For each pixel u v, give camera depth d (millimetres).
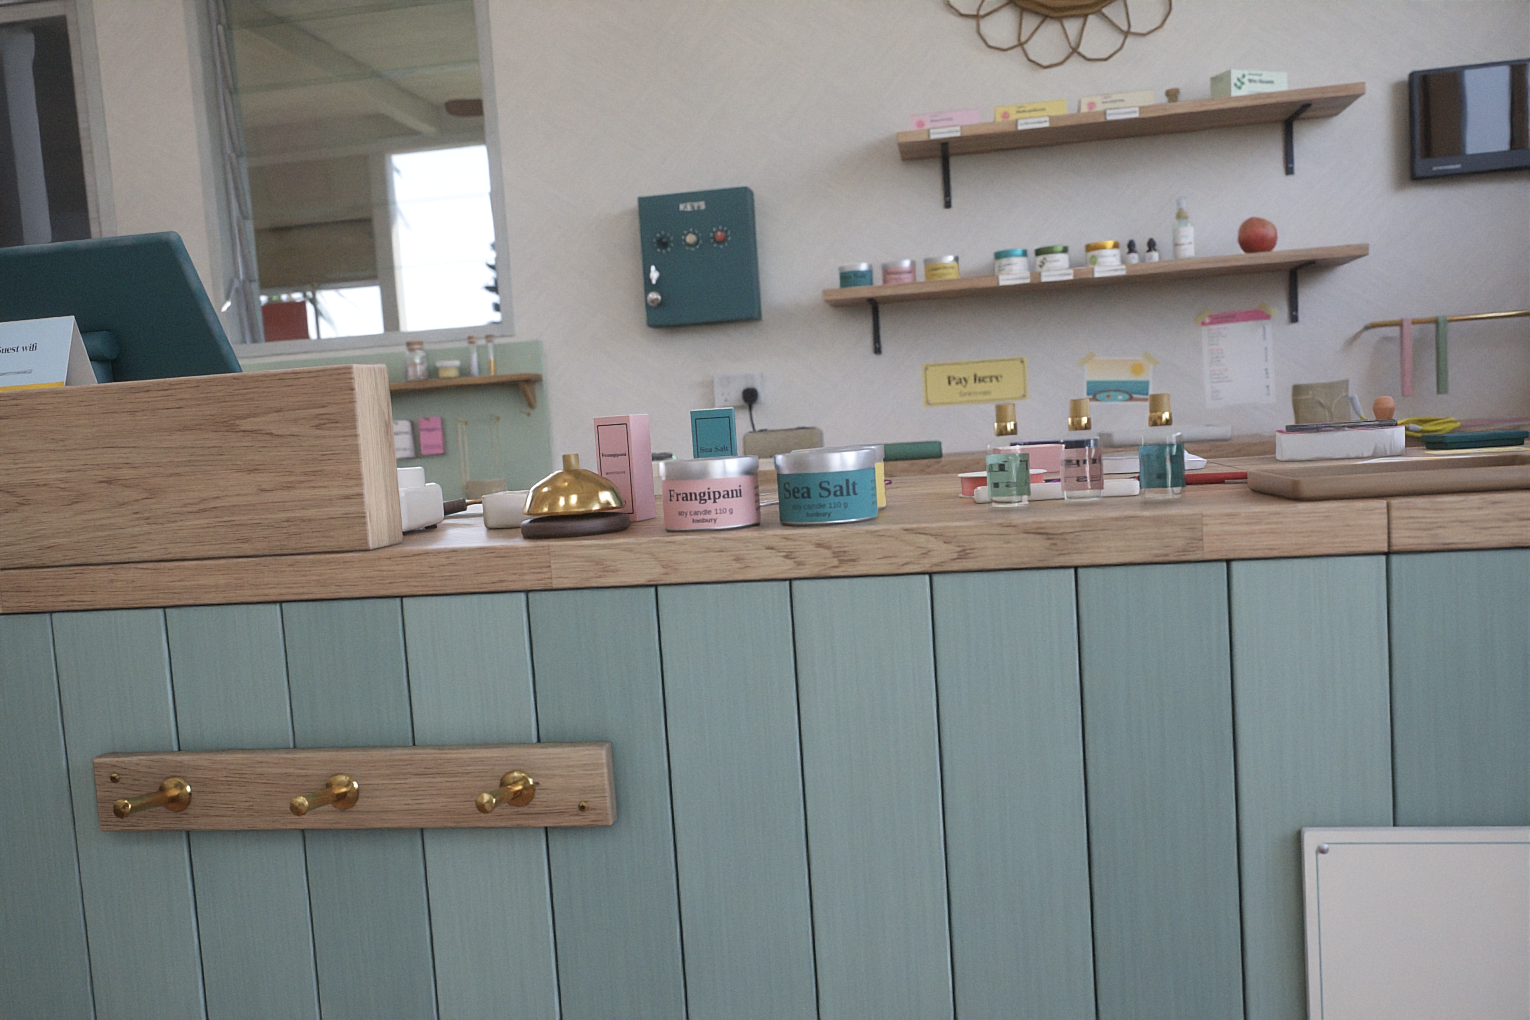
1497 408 2605
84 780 968
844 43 2762
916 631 847
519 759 885
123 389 935
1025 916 854
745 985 892
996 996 863
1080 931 848
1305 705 809
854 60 2761
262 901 953
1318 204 2627
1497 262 2580
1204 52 2638
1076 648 832
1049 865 848
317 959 949
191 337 1088
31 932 990
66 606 953
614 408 2928
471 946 925
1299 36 2604
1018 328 2754
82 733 965
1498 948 794
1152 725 827
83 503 949
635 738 890
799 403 2852
